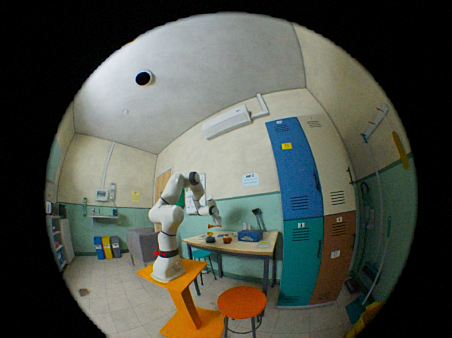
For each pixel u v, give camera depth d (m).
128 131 1.386
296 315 0.406
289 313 0.462
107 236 1.215
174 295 0.417
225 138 1.498
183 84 0.888
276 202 1.103
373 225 0.327
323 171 0.543
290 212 0.648
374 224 0.318
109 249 1.057
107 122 0.770
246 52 0.429
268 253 0.563
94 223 0.963
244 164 1.318
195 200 0.925
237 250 0.660
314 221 0.560
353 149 0.542
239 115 1.202
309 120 0.573
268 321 0.440
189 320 0.378
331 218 0.498
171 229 0.477
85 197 0.787
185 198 1.816
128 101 0.704
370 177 0.371
